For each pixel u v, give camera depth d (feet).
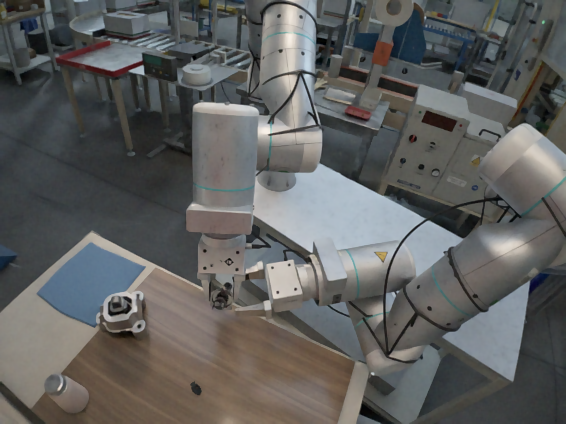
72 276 2.491
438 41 27.725
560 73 5.603
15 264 5.691
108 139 9.226
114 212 7.061
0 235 6.136
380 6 5.416
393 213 3.788
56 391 1.551
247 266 5.515
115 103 10.993
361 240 3.388
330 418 1.955
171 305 2.423
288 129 1.721
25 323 2.135
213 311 2.430
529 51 7.687
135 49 8.725
